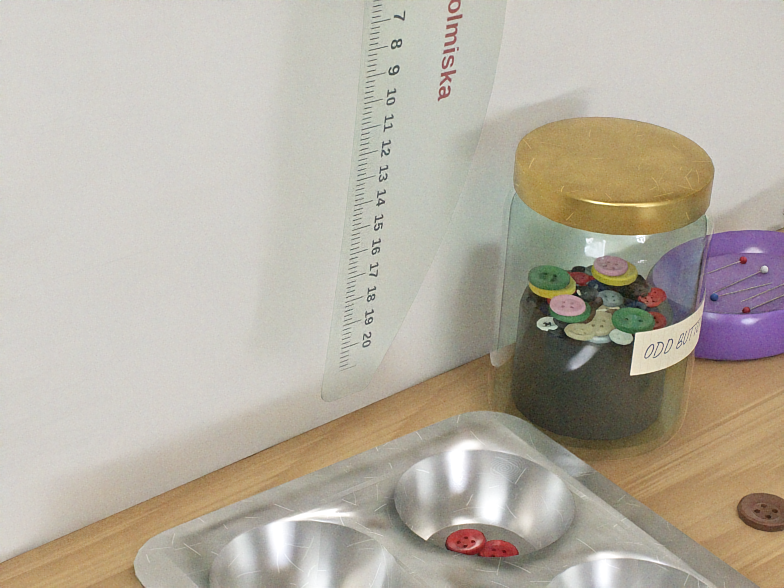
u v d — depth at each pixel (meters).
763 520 0.771
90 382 0.728
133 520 0.756
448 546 0.740
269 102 0.729
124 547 0.741
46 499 0.738
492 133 0.822
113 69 0.674
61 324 0.707
